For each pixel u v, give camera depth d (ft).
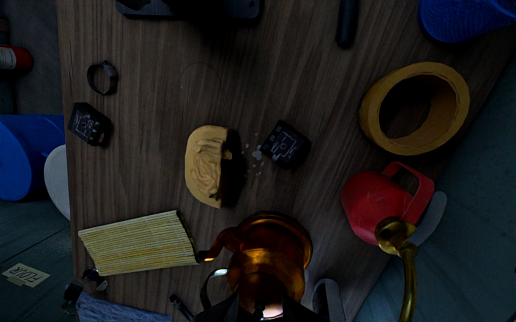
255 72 0.982
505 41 0.793
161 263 1.404
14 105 4.669
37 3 3.921
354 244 1.155
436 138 0.792
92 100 1.174
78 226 1.490
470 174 0.845
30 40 4.168
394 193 0.796
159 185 1.264
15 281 2.353
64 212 3.077
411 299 0.579
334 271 1.229
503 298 0.614
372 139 0.859
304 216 1.157
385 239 0.723
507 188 0.697
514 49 0.813
